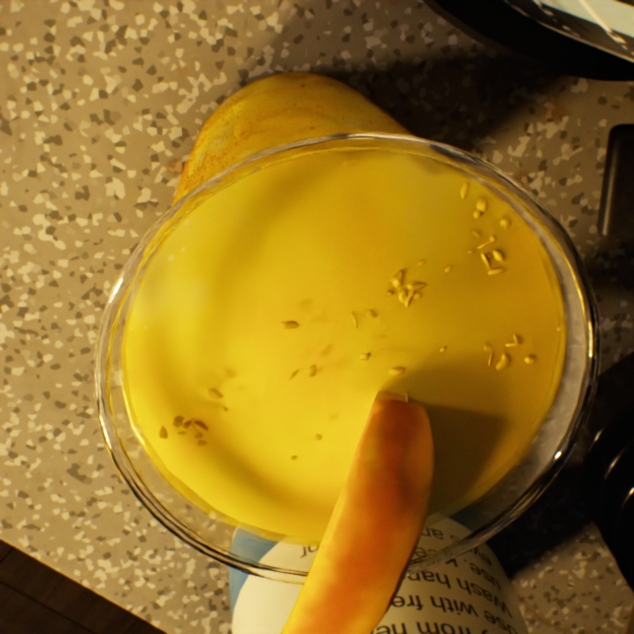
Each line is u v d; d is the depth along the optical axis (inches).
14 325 13.94
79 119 12.97
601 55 12.46
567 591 16.52
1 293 13.75
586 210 14.06
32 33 12.53
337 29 12.84
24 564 58.55
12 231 13.44
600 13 7.99
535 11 9.93
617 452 13.76
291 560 13.58
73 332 14.05
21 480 14.85
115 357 14.25
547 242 14.19
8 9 12.41
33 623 60.14
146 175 13.32
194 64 12.84
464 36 13.02
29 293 13.78
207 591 15.89
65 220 13.45
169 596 15.86
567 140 13.66
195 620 16.07
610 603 16.69
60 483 14.93
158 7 12.55
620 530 13.01
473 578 13.18
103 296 13.89
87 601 59.91
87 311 13.95
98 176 13.26
